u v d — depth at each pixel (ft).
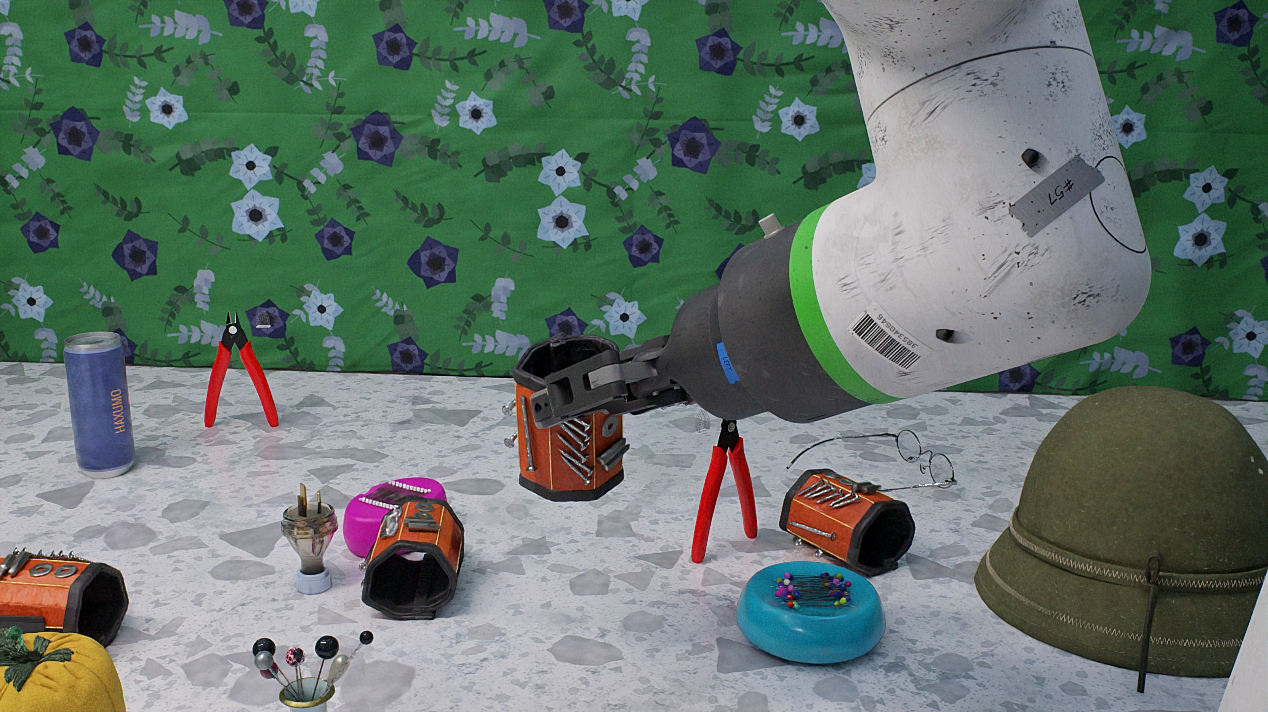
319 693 2.189
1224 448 2.679
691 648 2.724
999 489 3.691
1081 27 1.660
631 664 2.652
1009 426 4.279
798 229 1.860
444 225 4.632
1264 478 2.711
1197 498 2.643
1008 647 2.744
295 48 4.481
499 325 4.734
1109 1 4.260
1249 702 0.452
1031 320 1.579
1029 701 2.522
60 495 3.529
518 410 2.420
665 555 3.200
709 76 4.409
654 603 2.934
